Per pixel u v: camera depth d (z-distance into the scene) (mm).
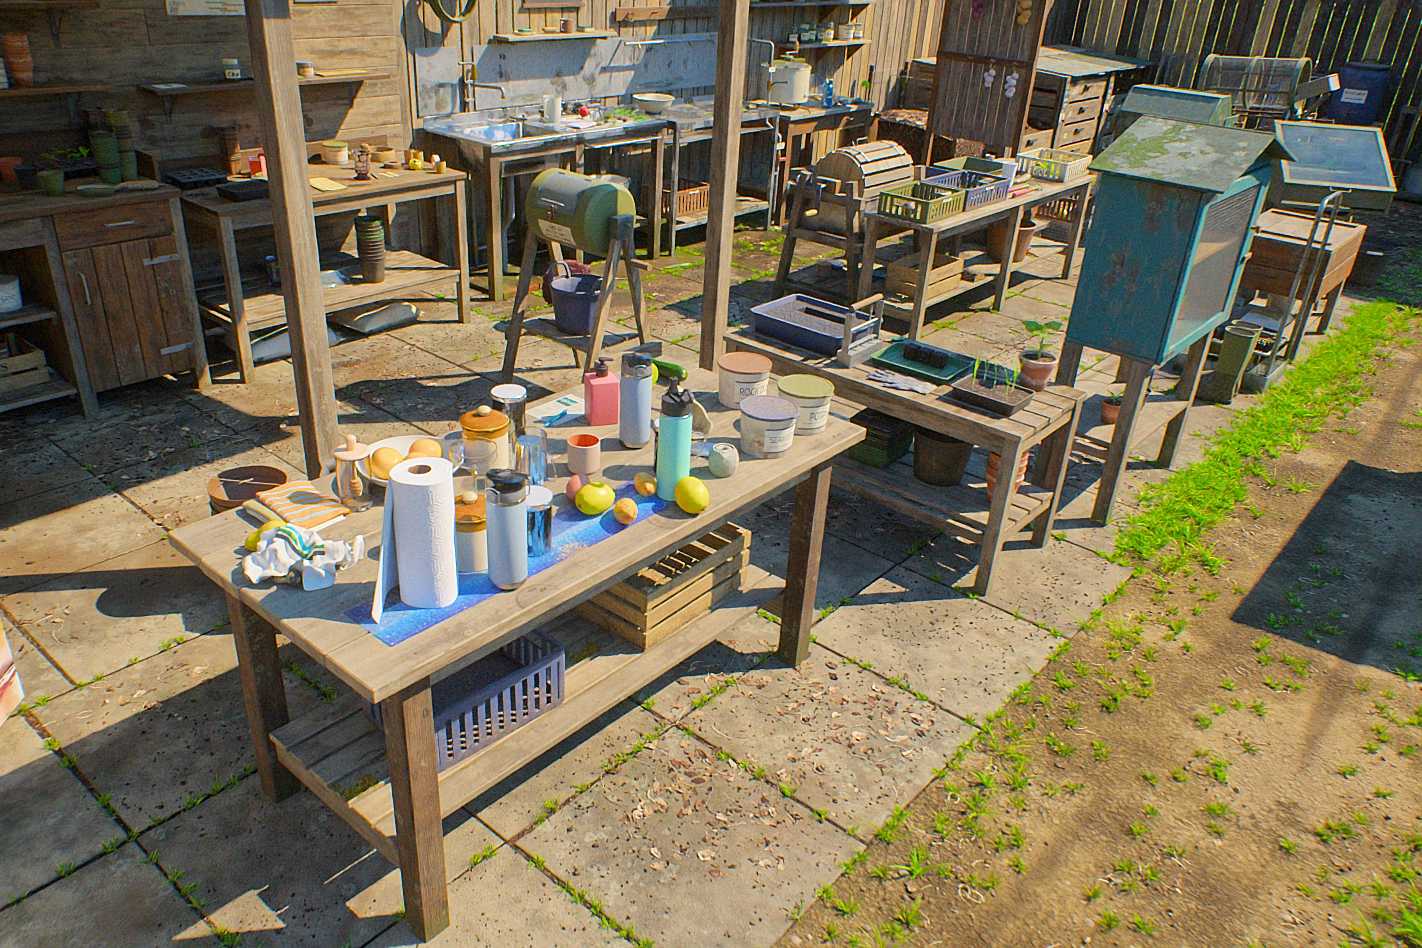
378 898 2415
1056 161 6566
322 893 2419
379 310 5612
